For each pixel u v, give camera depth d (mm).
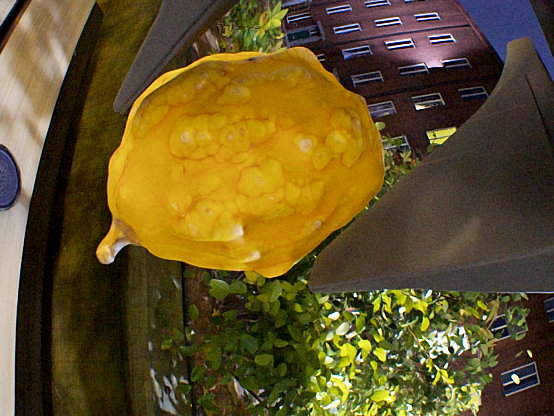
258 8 9543
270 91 80
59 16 279
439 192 97
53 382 528
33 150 239
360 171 89
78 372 530
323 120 82
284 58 87
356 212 104
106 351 540
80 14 317
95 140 750
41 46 253
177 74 88
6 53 209
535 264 70
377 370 568
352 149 84
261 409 557
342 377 706
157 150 80
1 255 190
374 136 94
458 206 90
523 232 72
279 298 746
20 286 505
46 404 512
